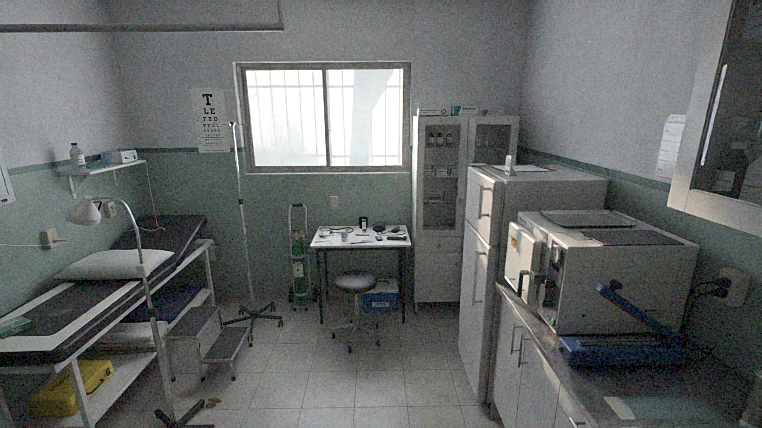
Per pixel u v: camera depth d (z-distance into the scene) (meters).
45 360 1.716
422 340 2.978
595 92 2.100
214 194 3.385
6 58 2.127
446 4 2.977
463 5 2.980
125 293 2.245
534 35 2.887
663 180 1.608
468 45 3.063
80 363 2.236
